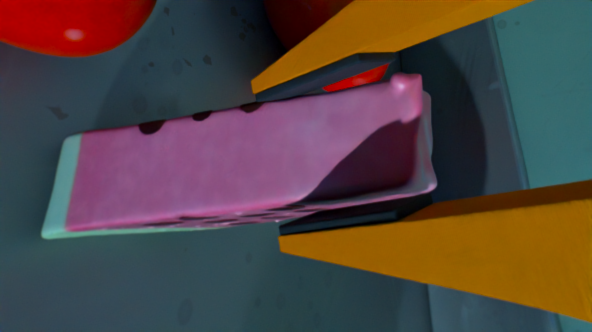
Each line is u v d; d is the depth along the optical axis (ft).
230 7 0.705
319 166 0.352
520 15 1.083
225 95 0.645
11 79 0.433
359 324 0.739
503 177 0.941
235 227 0.594
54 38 0.387
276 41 0.773
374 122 0.353
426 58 1.119
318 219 0.322
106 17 0.403
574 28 1.013
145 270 0.484
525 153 0.973
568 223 0.219
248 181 0.363
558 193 0.243
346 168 0.347
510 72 1.048
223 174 0.372
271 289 0.613
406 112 0.339
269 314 0.598
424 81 1.100
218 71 0.648
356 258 0.294
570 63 0.992
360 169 0.343
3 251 0.400
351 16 0.309
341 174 0.347
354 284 0.757
